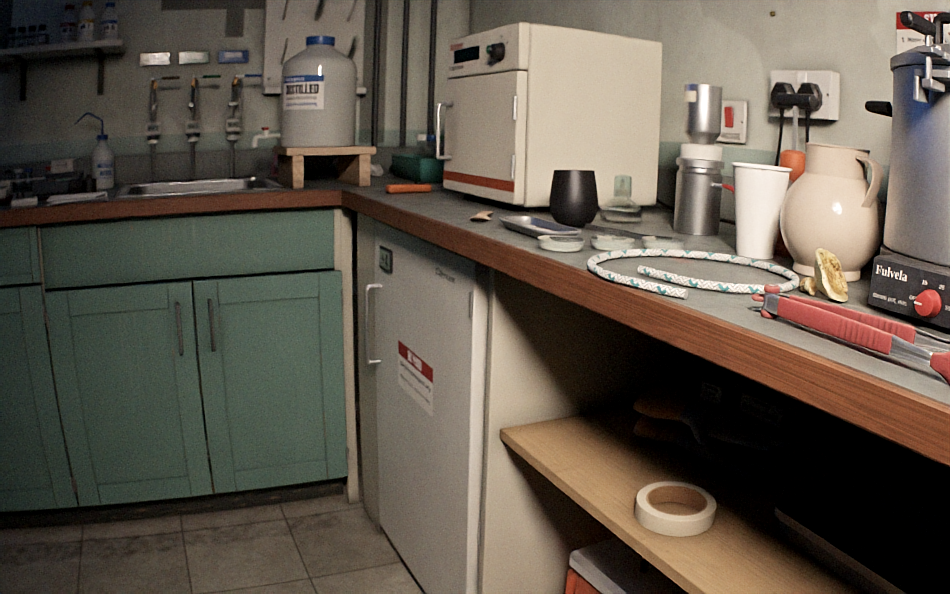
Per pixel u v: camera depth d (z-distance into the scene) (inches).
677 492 35.58
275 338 69.00
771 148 48.86
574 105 51.64
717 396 47.76
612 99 52.97
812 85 42.29
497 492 46.26
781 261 36.07
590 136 52.83
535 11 77.85
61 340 59.17
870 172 40.80
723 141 53.11
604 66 52.02
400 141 92.35
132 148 78.77
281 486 75.88
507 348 44.04
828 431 44.08
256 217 66.25
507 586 48.72
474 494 48.29
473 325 45.31
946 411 15.15
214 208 62.69
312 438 73.03
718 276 31.26
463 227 43.80
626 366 48.62
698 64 54.96
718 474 38.68
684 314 24.95
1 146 70.83
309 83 68.10
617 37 51.96
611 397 48.66
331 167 89.98
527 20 79.70
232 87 81.25
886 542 29.72
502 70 51.45
